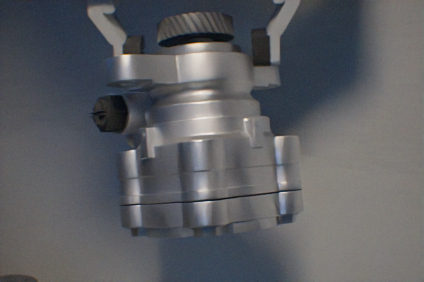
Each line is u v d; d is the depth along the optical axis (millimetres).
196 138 322
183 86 333
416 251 399
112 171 598
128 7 565
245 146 326
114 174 596
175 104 332
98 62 600
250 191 326
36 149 685
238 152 324
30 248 713
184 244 541
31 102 685
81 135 626
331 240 443
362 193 423
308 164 451
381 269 418
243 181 325
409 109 395
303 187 455
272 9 460
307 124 449
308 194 453
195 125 324
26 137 697
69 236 656
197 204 309
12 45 705
